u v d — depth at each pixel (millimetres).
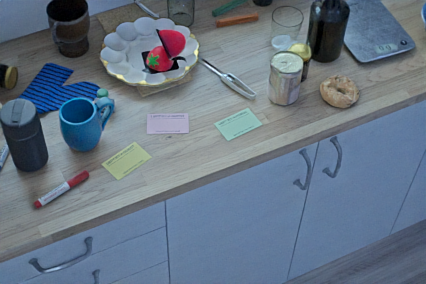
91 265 1649
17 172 1540
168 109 1659
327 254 2254
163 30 1659
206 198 1656
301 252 2146
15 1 1721
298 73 1601
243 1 1890
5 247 1423
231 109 1662
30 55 1763
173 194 1541
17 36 1805
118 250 1653
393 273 2405
